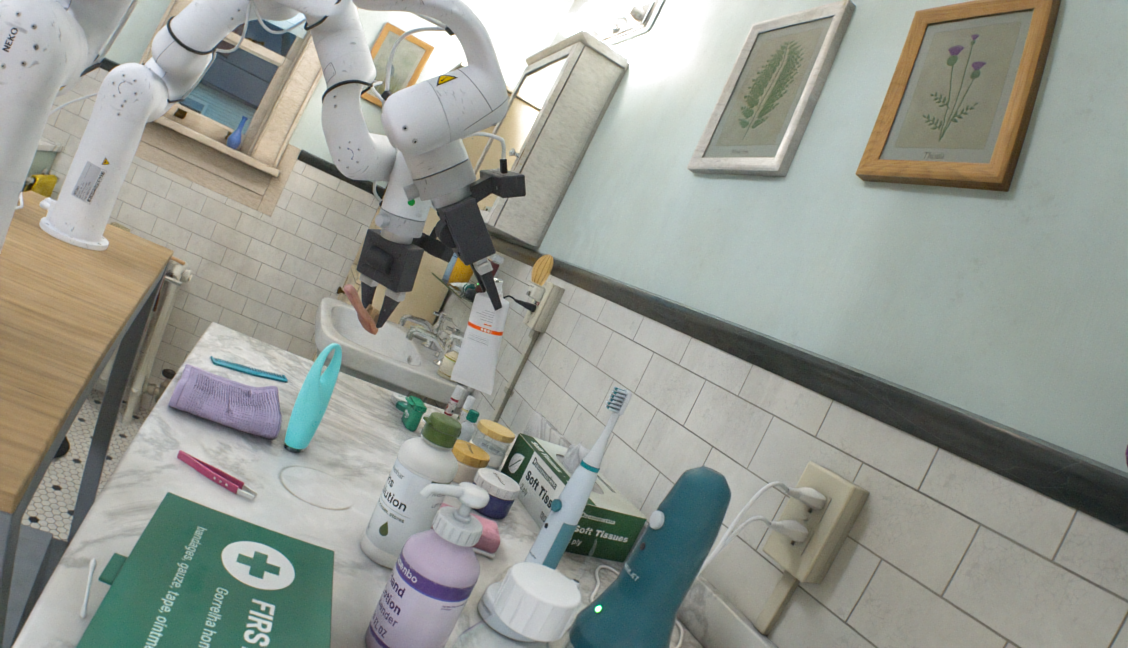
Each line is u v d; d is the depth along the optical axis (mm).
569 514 535
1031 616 401
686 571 364
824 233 809
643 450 940
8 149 392
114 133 823
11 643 709
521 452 939
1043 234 531
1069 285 491
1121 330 434
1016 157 580
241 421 642
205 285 2189
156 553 309
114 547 364
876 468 594
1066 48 560
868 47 860
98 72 1860
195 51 862
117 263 861
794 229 864
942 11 721
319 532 543
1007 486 468
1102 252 470
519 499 890
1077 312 476
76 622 283
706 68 1279
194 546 336
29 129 404
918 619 484
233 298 2243
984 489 485
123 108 818
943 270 626
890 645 494
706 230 1052
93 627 231
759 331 847
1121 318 437
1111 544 371
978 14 669
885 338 662
